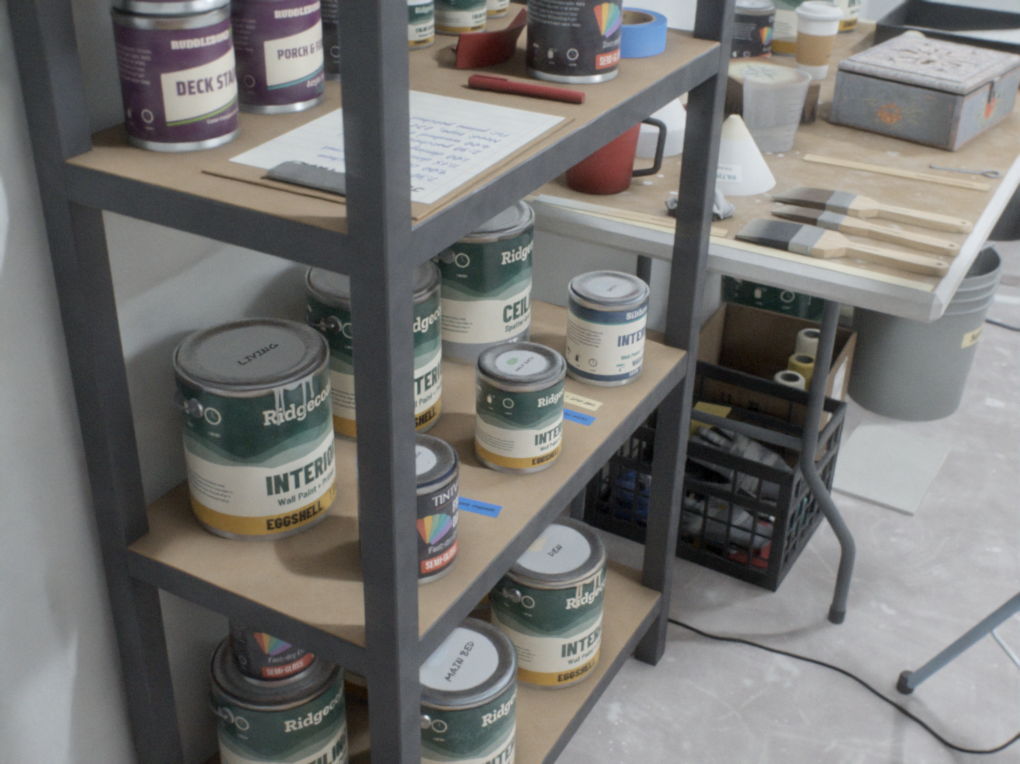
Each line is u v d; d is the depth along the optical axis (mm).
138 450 1447
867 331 2798
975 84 2169
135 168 1146
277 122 1271
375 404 1093
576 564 1779
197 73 1157
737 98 2298
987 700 2061
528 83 1413
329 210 1069
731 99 2319
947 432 2796
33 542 1336
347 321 1494
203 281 1470
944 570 2361
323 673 1570
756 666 2120
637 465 2332
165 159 1169
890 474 2623
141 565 1378
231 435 1328
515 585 1759
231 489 1364
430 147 1205
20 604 1343
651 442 2293
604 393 1702
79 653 1448
